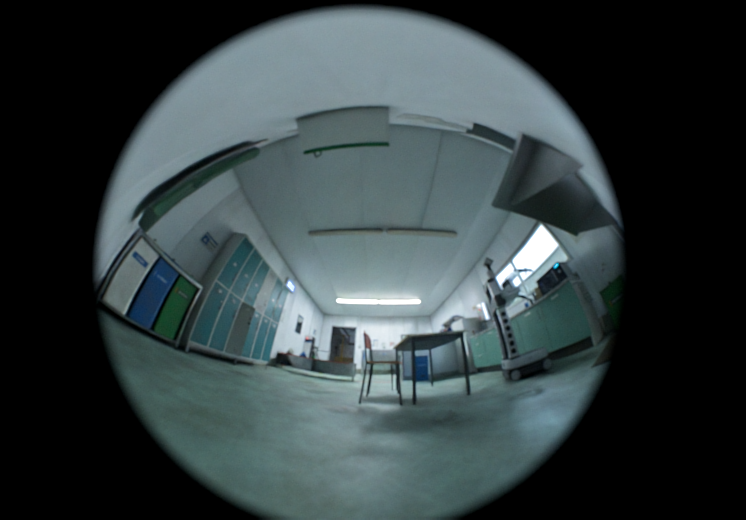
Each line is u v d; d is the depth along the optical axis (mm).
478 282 3274
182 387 282
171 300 759
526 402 319
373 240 3079
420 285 4443
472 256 3180
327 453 293
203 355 1126
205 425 171
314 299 5800
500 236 2384
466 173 1678
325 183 2100
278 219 2688
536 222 1369
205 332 1129
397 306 5867
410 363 3206
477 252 3044
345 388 1858
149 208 149
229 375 923
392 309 6157
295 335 4265
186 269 1160
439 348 3336
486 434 254
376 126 405
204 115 63
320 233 2873
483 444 201
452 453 223
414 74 88
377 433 493
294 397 979
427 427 498
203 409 250
